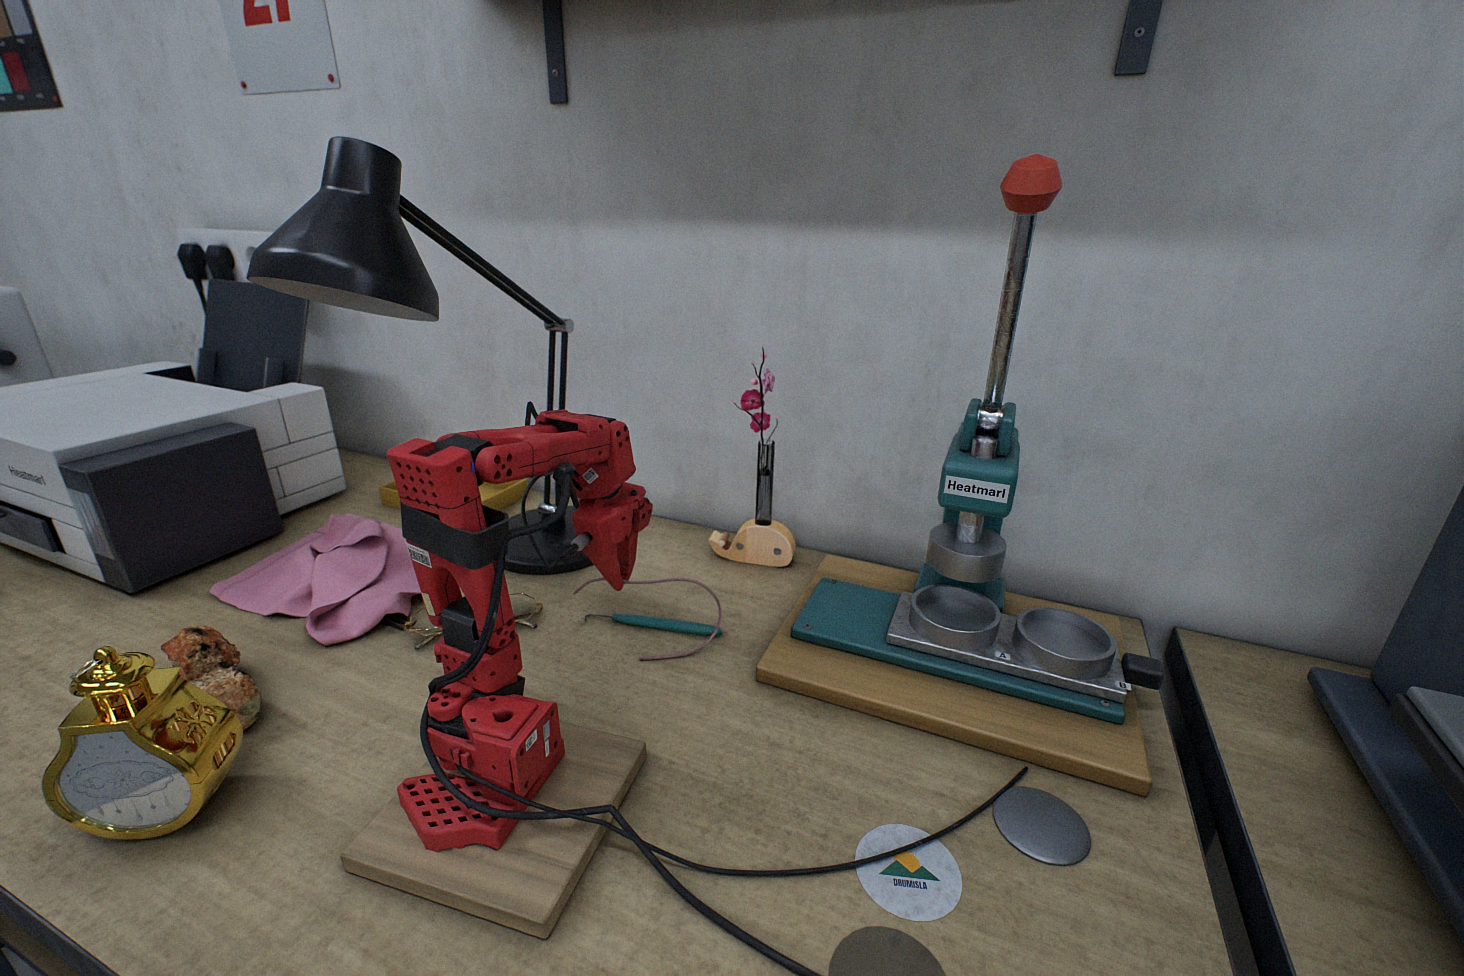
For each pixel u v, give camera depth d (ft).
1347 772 1.705
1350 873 1.438
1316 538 2.057
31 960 3.040
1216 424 2.057
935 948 1.272
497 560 1.366
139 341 4.291
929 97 2.056
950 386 2.339
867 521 2.655
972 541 1.899
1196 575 2.234
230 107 3.247
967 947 1.275
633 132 2.475
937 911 1.338
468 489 1.300
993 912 1.341
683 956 1.249
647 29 2.323
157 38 3.280
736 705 1.890
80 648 2.070
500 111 2.665
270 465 2.845
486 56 2.605
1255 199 1.831
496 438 1.505
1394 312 1.799
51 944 1.323
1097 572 2.362
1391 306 1.797
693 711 1.864
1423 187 1.692
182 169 3.545
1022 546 2.438
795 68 2.178
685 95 2.351
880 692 1.867
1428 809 1.481
